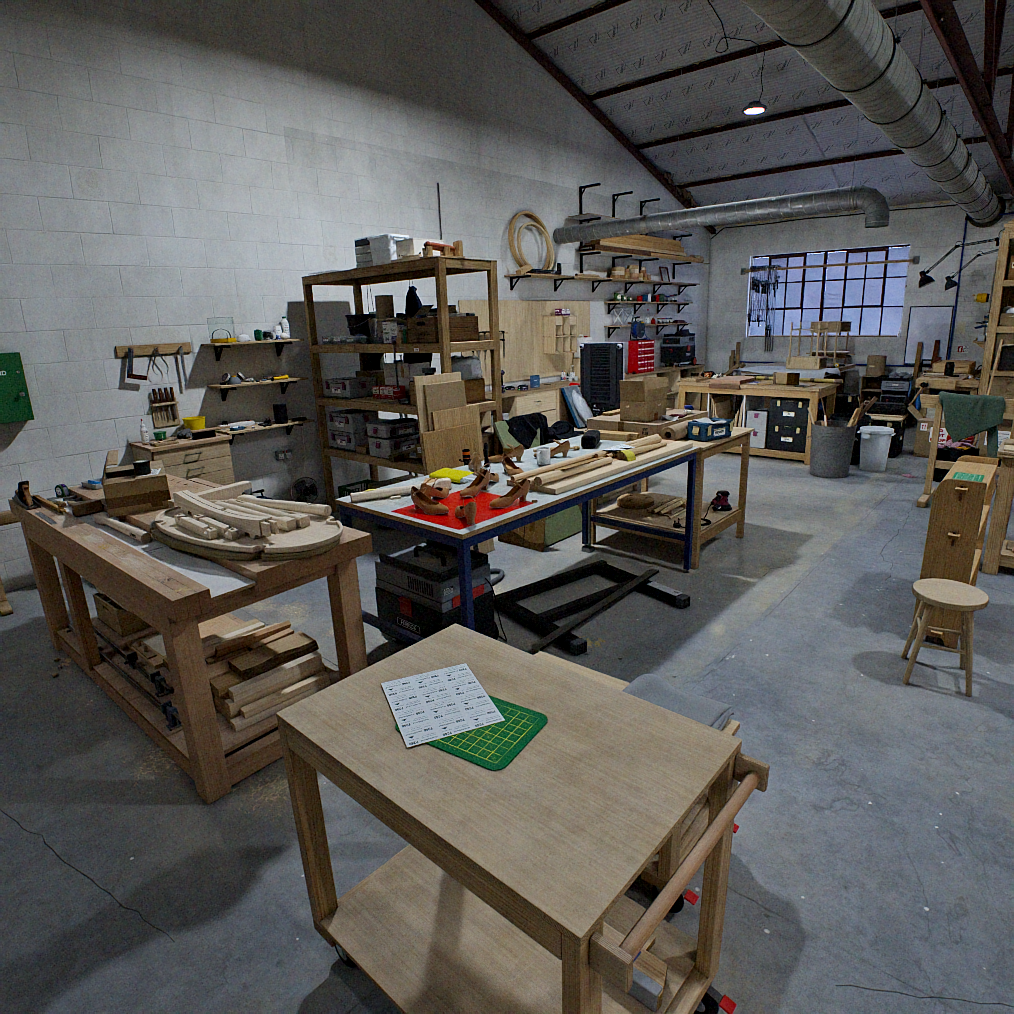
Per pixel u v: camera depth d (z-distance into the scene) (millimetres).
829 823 2125
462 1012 1403
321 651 3424
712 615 3684
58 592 3453
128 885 1960
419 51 6207
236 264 5218
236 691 2578
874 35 3077
